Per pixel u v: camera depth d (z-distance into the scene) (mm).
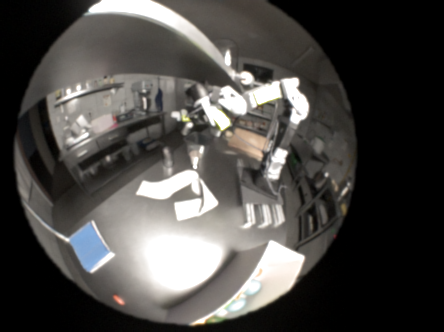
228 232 261
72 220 624
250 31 578
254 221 255
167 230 272
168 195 385
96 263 91
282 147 247
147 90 1479
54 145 2424
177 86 2569
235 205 351
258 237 220
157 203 358
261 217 280
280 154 259
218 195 397
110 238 203
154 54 115
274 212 282
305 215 576
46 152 951
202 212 309
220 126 270
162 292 84
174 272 152
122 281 83
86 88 790
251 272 66
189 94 283
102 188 1270
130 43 63
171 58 144
